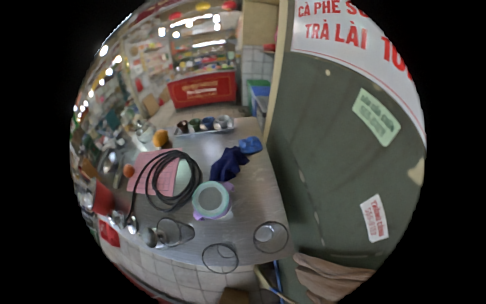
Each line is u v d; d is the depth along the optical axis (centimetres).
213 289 35.9
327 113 21.1
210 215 18.4
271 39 124.3
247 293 34.1
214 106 232.5
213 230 23.9
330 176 21.7
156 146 38.6
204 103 219.8
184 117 205.6
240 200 30.4
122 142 37.3
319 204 25.0
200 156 40.2
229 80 190.0
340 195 17.7
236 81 295.8
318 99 23.1
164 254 15.0
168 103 261.8
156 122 198.8
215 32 228.8
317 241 21.8
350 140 15.4
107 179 24.2
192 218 25.4
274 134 59.9
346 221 13.9
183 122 48.6
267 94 136.5
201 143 44.6
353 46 6.6
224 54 290.9
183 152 39.2
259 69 171.0
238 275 53.1
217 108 226.2
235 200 30.3
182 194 29.3
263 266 60.7
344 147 17.2
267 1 53.8
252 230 24.6
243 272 55.9
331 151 21.3
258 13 80.6
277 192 32.1
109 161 28.4
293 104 36.1
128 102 174.8
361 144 12.7
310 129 28.9
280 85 43.2
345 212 15.0
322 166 24.8
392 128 5.4
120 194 23.0
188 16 139.6
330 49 12.6
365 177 11.5
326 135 22.6
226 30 213.6
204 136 47.4
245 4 63.1
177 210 26.2
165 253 15.4
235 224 25.6
